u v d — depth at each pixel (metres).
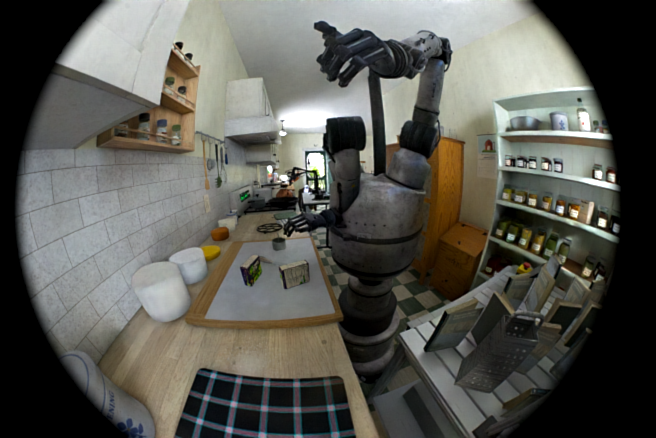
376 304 0.681
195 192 0.828
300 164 6.711
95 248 0.195
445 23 0.651
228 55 1.046
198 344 0.263
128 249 0.325
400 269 0.559
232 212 1.195
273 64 1.671
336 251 0.638
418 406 0.322
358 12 0.800
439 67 0.309
